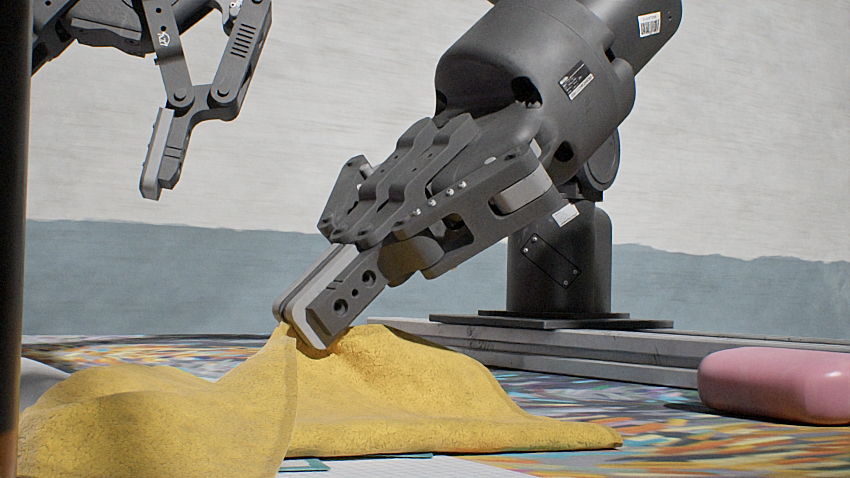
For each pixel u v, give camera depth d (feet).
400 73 7.632
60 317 6.158
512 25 1.562
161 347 3.246
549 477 1.194
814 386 1.681
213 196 6.745
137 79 6.455
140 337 3.752
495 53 1.533
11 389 0.486
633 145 9.091
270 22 1.820
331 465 1.232
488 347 2.782
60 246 6.163
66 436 1.052
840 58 10.986
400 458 1.293
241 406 1.232
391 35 7.589
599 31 1.567
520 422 1.369
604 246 2.904
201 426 1.146
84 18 1.729
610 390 2.222
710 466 1.295
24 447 1.056
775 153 10.296
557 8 1.571
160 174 1.693
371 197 1.536
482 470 1.223
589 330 2.580
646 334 2.408
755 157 10.107
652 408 1.907
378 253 1.450
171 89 1.710
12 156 0.483
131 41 1.747
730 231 9.865
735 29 9.950
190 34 6.666
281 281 7.030
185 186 6.632
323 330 1.438
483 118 1.566
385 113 7.549
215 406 1.207
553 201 1.412
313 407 1.370
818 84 10.744
